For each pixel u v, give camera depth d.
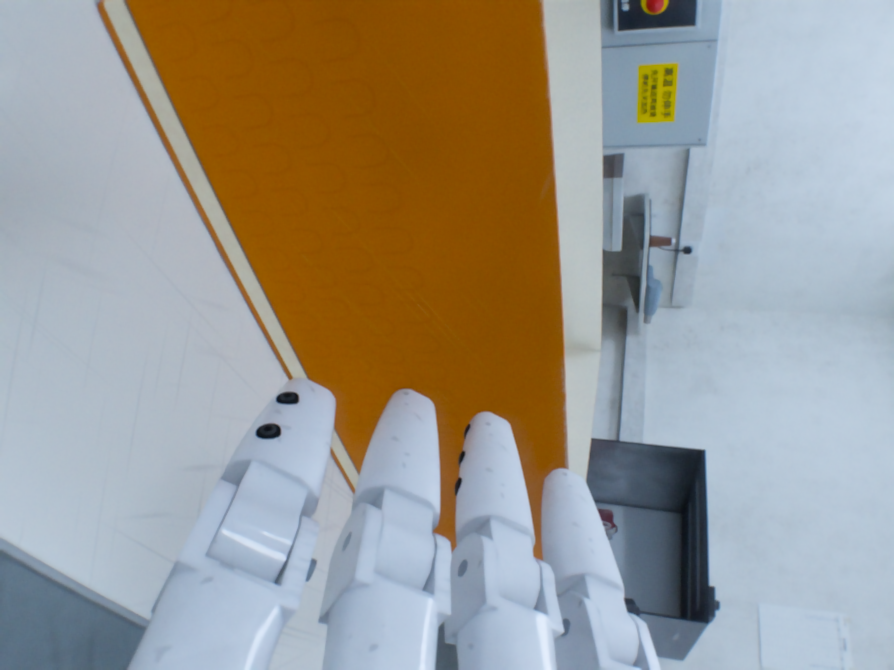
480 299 0.167
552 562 0.095
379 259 0.168
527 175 0.133
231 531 0.059
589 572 0.089
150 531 0.164
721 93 1.868
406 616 0.062
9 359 0.120
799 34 1.672
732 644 1.605
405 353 0.196
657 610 1.644
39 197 0.125
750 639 1.601
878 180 1.937
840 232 2.147
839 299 2.386
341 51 0.124
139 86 0.147
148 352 0.161
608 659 0.074
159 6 0.128
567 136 0.327
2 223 0.116
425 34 0.116
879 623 1.527
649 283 2.375
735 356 2.414
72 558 0.137
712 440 2.142
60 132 0.128
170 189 0.165
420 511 0.080
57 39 0.124
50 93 0.124
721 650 1.601
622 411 2.297
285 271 0.184
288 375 0.229
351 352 0.205
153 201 0.159
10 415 0.121
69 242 0.133
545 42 0.110
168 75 0.141
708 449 2.118
